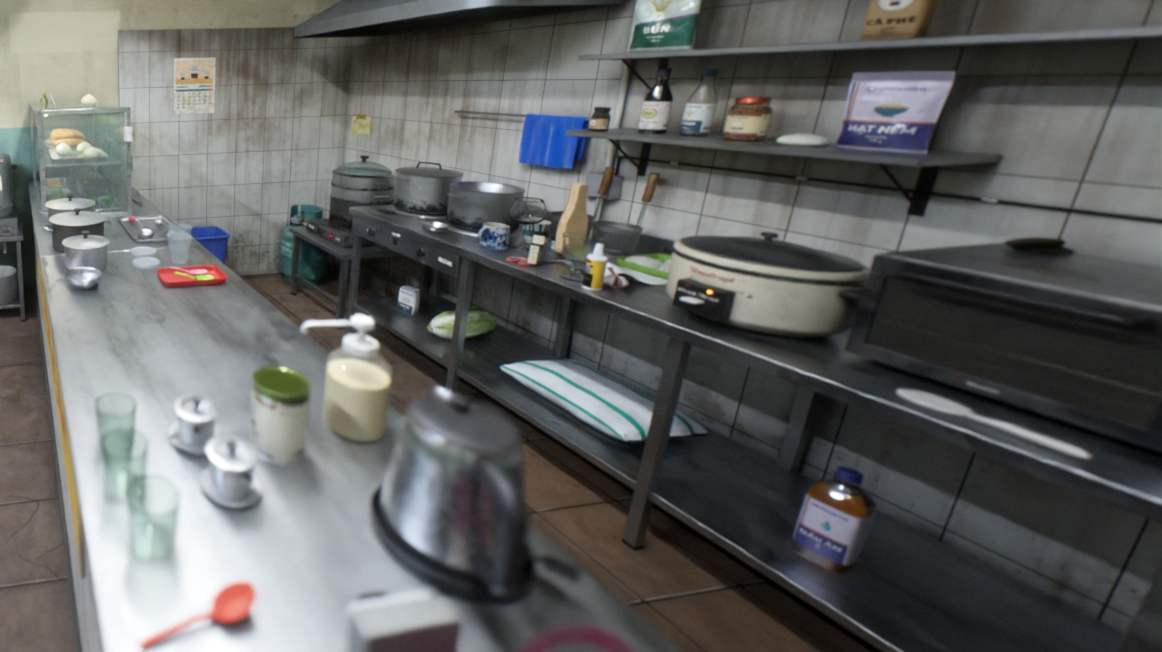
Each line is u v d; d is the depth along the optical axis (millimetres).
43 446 2050
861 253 1429
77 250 1725
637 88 1917
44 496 1802
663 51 1640
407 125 3050
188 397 932
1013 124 1200
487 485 614
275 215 3693
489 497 615
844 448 1481
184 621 598
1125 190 1083
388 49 3164
